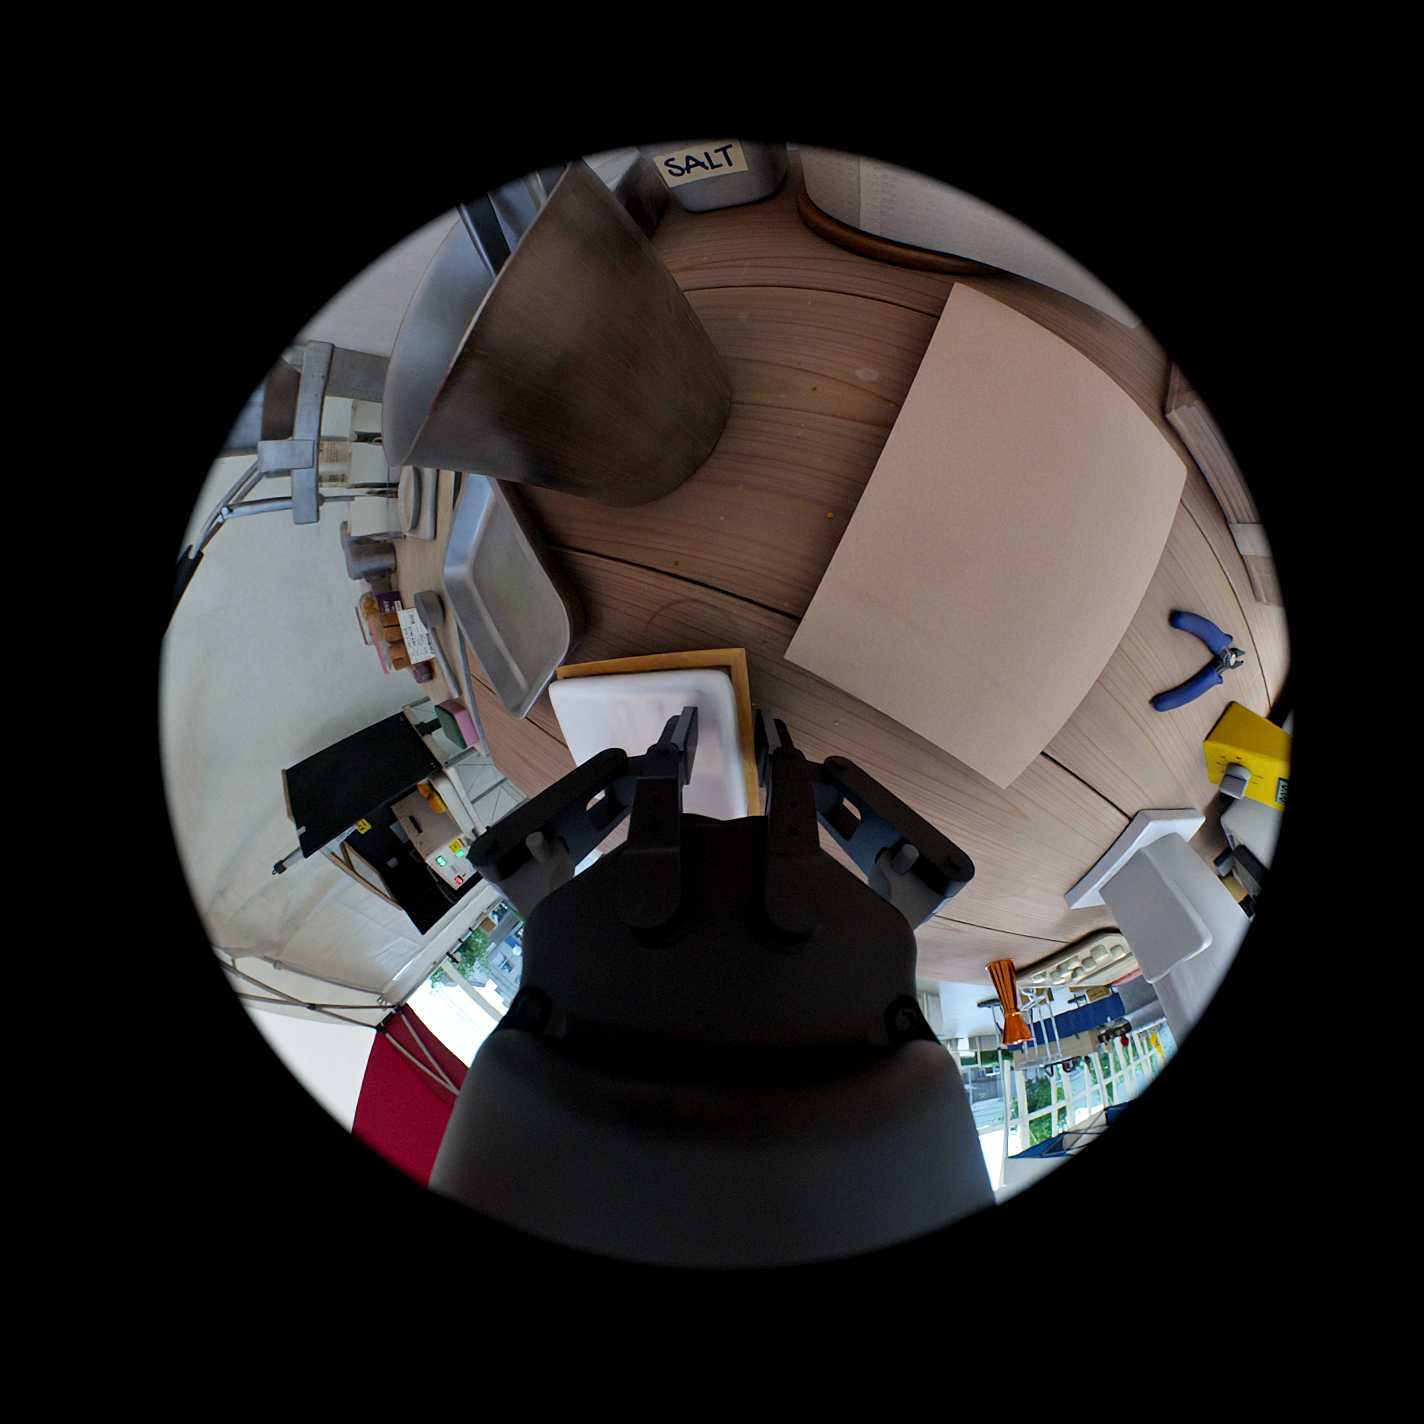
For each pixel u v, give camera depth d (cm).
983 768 10.3
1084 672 6.7
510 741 28.6
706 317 6.3
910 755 13.1
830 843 17.6
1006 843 12.7
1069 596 6.0
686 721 11.6
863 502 8.2
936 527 7.5
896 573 8.9
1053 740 9.4
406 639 23.2
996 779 10.2
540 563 12.5
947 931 18.1
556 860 5.6
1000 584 7.3
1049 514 5.2
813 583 11.5
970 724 9.9
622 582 14.6
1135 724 6.4
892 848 6.1
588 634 17.1
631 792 8.9
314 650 30.0
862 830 7.2
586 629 17.0
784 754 9.2
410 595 27.9
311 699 31.2
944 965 21.1
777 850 5.1
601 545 14.0
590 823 7.4
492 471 5.5
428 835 57.1
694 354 5.2
